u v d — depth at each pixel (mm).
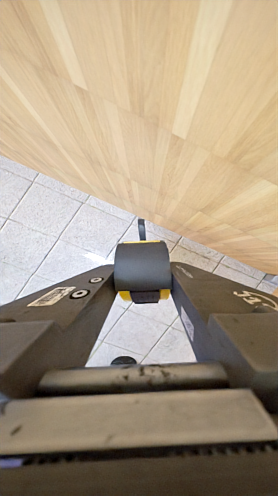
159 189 111
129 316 233
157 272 72
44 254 218
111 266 91
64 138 97
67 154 117
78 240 218
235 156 59
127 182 122
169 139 64
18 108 86
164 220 184
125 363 221
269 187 67
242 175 66
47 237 216
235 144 54
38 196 210
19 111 88
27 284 221
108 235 219
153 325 236
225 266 232
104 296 61
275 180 62
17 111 89
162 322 236
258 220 97
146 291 74
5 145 156
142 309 233
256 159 56
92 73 50
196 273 71
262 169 59
